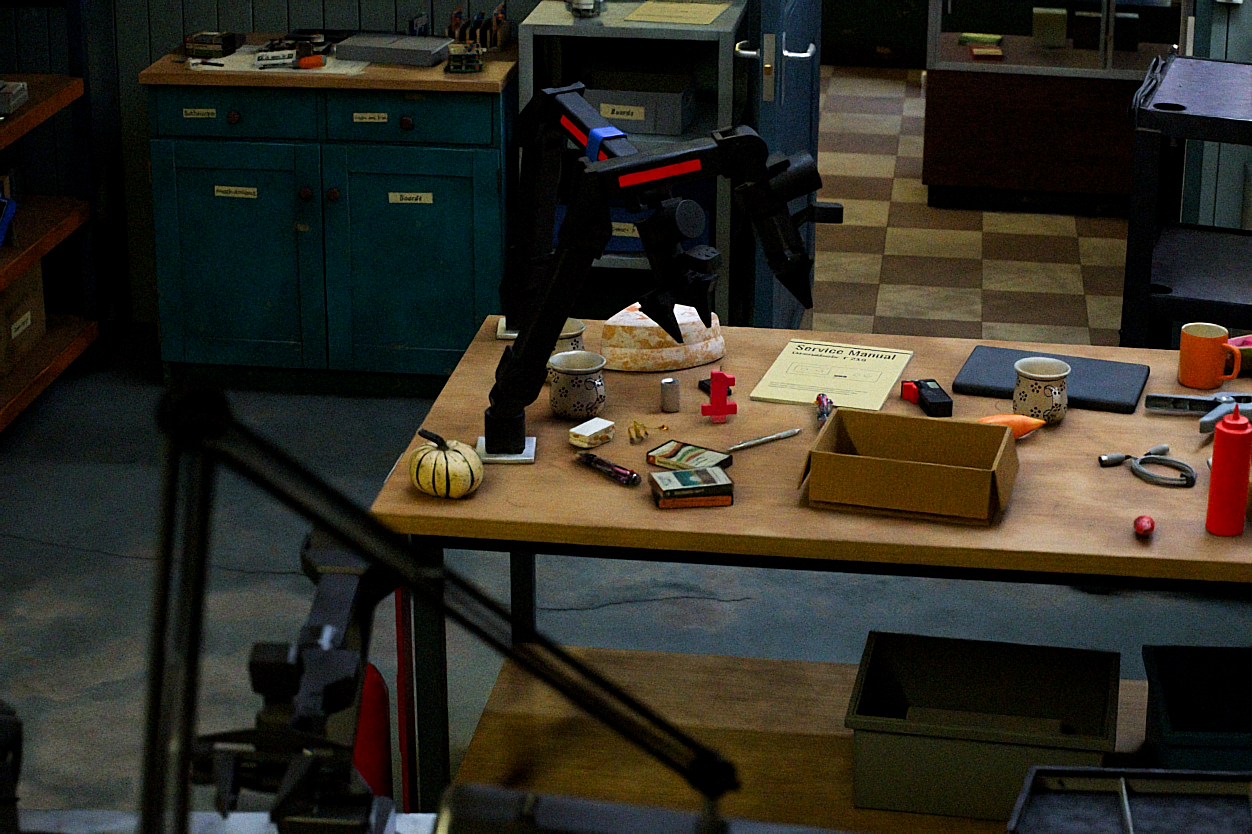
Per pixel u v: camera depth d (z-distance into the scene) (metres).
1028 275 7.204
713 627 4.955
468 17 6.310
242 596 5.076
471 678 4.735
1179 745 3.743
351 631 2.605
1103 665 3.994
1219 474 3.366
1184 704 4.036
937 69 7.693
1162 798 2.850
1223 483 3.365
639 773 3.963
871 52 9.807
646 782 3.935
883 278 7.160
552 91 3.955
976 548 3.356
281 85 5.884
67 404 6.143
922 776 3.810
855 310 6.877
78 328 6.273
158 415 1.378
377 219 5.995
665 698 4.212
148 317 6.741
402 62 5.984
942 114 7.743
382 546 1.472
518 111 6.095
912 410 3.858
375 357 6.123
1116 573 3.340
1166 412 3.857
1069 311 6.887
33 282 6.099
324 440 5.916
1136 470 3.607
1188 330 3.990
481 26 6.151
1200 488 3.559
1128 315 4.857
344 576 2.543
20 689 4.661
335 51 6.131
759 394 3.904
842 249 7.431
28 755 4.412
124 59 6.477
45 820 2.728
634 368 4.011
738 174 3.552
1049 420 3.786
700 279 3.927
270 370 6.233
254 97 5.937
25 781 4.321
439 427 3.777
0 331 5.866
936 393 3.853
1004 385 3.910
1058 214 7.826
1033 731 3.740
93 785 4.314
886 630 4.943
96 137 6.569
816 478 3.462
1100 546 3.360
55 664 4.765
